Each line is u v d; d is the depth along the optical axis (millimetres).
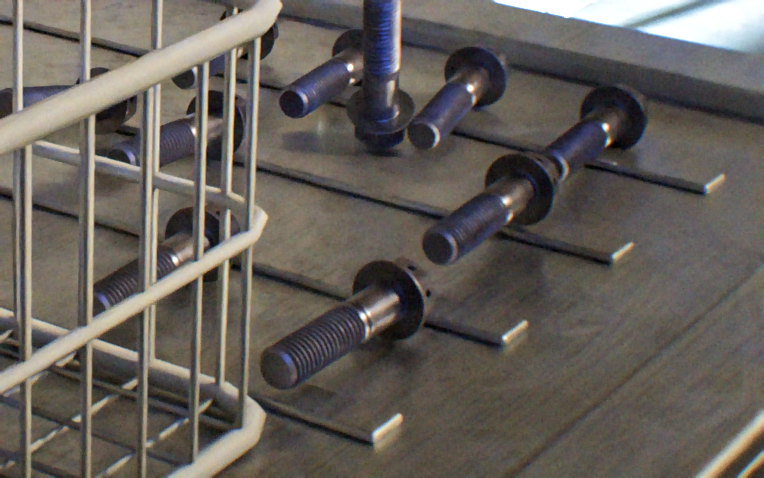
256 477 349
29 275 296
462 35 543
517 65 536
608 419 354
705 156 480
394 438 361
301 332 373
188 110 477
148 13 575
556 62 529
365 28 464
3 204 453
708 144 487
